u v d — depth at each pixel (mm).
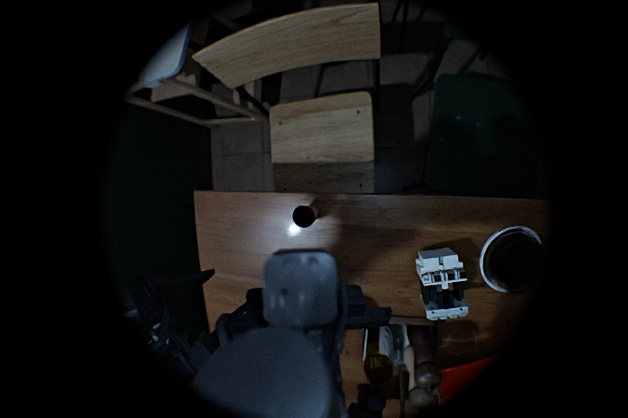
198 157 1294
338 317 196
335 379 128
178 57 518
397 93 1060
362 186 725
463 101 607
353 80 1108
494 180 614
